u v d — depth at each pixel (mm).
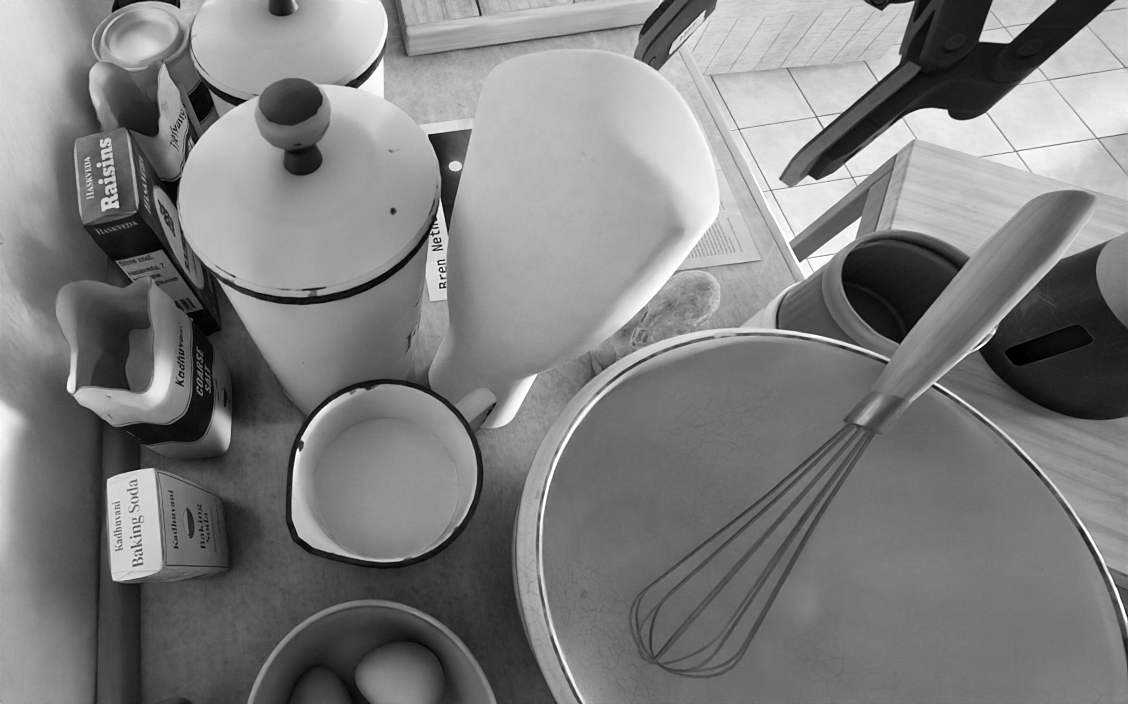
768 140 1523
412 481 248
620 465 291
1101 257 328
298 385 270
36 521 249
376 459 253
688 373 235
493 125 143
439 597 296
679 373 234
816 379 219
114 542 221
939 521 214
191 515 260
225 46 226
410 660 244
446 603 295
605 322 179
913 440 211
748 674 255
